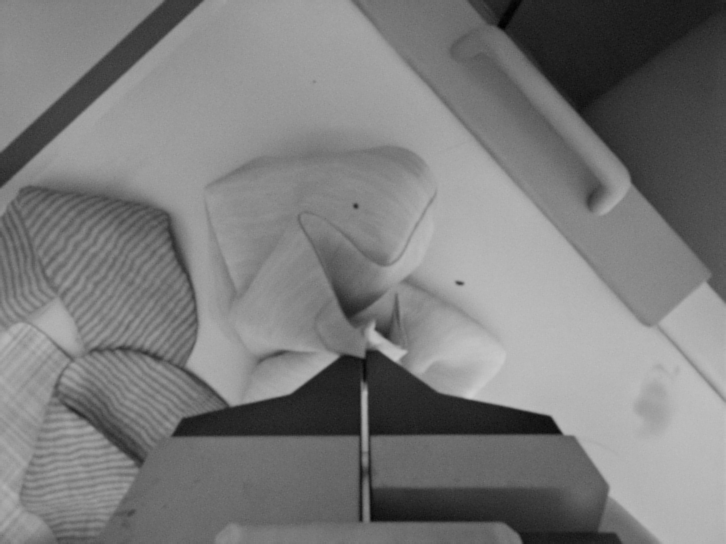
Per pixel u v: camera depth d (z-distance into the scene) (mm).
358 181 180
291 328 139
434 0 227
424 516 64
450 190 237
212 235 229
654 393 236
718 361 235
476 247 237
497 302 237
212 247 228
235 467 66
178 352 236
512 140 227
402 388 95
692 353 236
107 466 224
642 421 236
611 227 226
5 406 240
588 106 560
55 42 195
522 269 237
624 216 226
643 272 226
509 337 237
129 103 239
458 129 236
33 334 240
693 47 362
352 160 187
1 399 240
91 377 234
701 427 236
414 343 208
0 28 177
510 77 198
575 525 64
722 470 236
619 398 236
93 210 219
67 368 226
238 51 238
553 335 237
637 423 236
